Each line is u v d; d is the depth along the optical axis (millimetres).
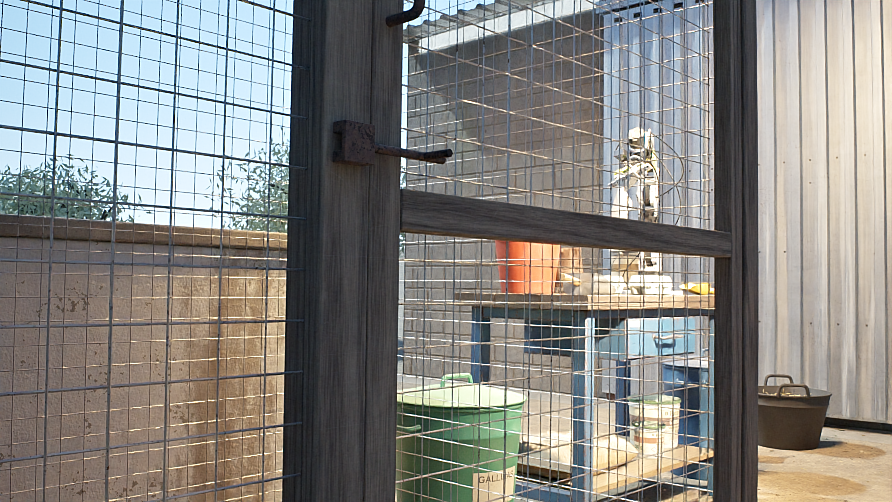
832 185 4858
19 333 1852
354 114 818
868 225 4708
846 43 4807
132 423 2044
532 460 2708
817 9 4932
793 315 4964
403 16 839
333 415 791
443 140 7347
